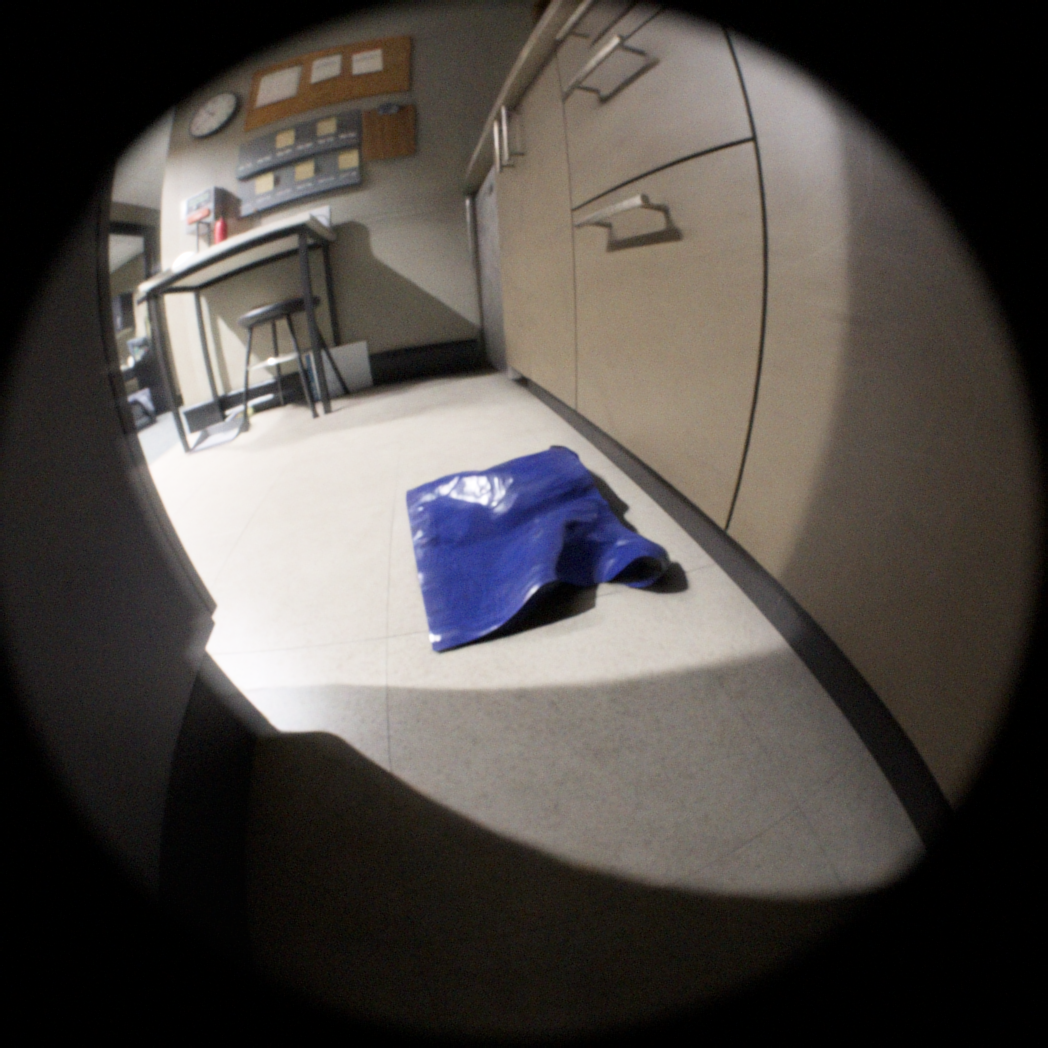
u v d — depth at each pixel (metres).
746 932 0.095
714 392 0.299
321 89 0.652
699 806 0.201
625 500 0.586
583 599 0.410
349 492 0.664
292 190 0.949
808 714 0.241
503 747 0.267
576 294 0.533
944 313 0.071
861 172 0.071
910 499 0.128
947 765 0.067
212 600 0.255
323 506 0.625
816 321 0.168
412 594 0.429
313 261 1.197
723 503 0.319
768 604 0.346
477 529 0.516
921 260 0.069
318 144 0.847
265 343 1.324
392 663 0.344
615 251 0.386
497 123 0.538
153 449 1.334
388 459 0.784
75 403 0.099
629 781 0.231
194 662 0.203
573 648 0.353
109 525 0.137
